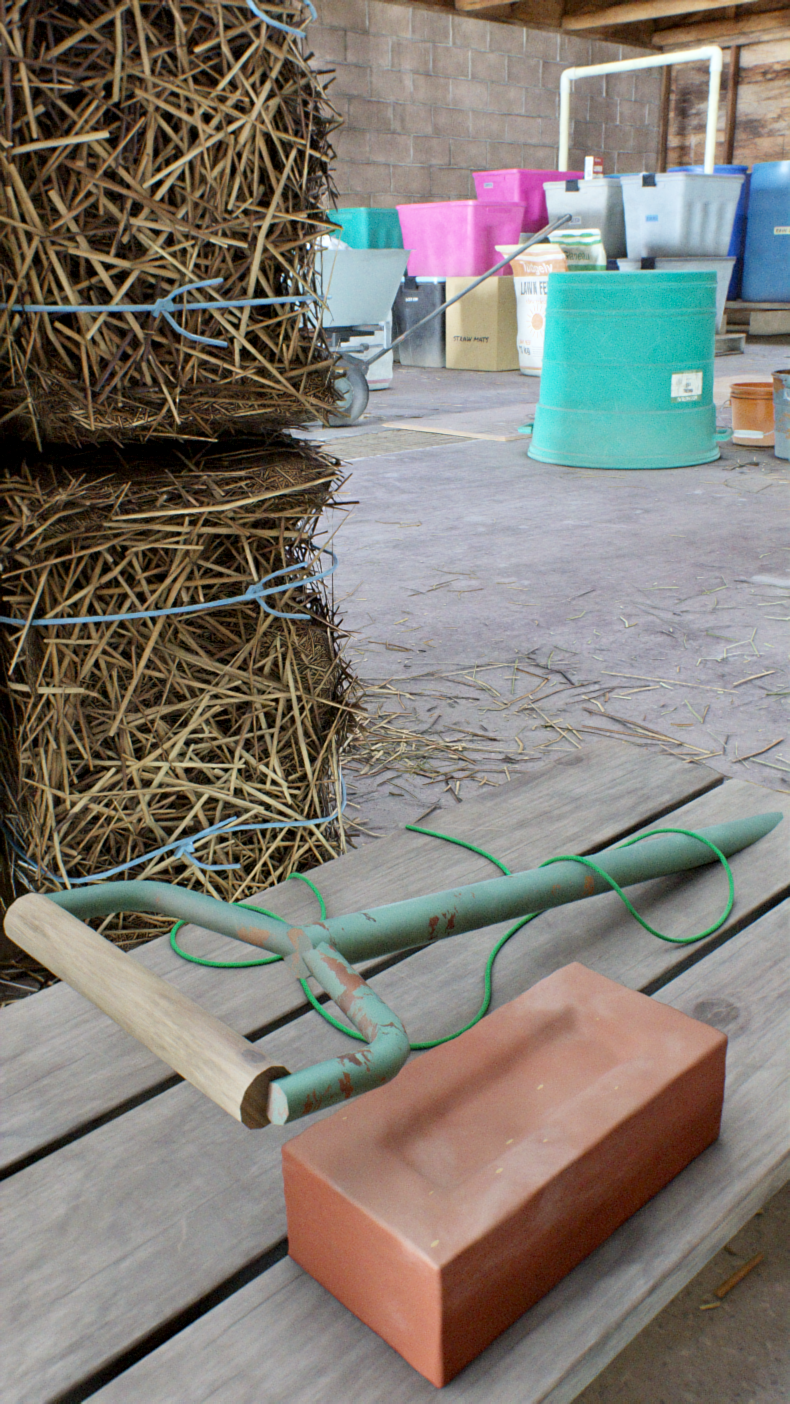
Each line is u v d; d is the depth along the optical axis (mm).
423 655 1897
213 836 1042
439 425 4496
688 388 3539
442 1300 470
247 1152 617
